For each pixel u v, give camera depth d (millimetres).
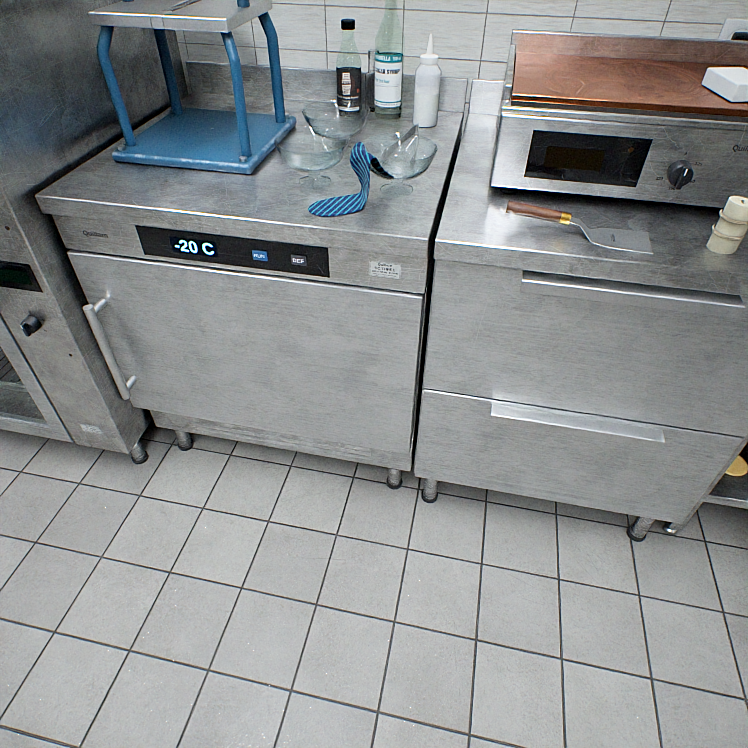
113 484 1618
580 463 1270
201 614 1337
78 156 1176
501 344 1086
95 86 1194
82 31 1134
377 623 1323
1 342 1312
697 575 1418
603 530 1513
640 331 998
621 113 943
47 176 1101
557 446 1248
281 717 1175
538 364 1100
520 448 1279
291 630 1310
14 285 1162
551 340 1053
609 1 1220
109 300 1226
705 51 1143
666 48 1154
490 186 1095
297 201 1041
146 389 1420
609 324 1002
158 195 1057
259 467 1666
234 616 1334
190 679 1230
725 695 1212
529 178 1008
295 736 1150
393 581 1402
